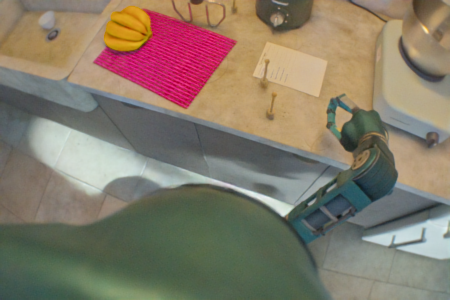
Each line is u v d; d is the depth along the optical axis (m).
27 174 1.656
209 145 1.031
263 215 0.131
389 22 0.742
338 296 1.394
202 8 0.875
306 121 0.733
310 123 0.731
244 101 0.754
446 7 0.592
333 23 0.849
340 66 0.790
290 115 0.739
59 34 1.125
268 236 0.118
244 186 1.397
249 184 1.333
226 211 0.122
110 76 0.795
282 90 0.764
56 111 1.345
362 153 0.439
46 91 0.951
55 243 0.092
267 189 1.311
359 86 0.767
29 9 1.205
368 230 1.393
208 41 0.819
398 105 0.643
